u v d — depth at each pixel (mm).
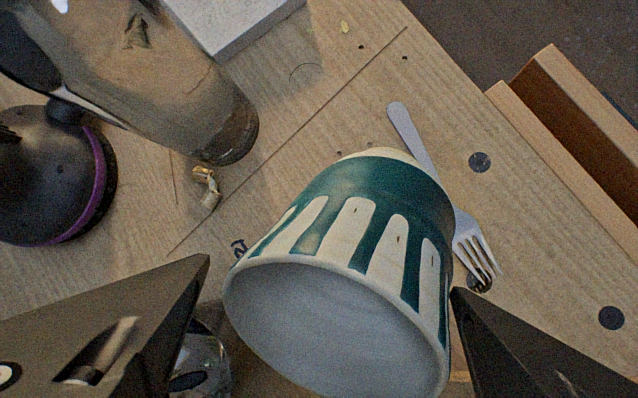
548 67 284
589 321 259
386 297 89
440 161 288
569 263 265
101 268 321
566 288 264
